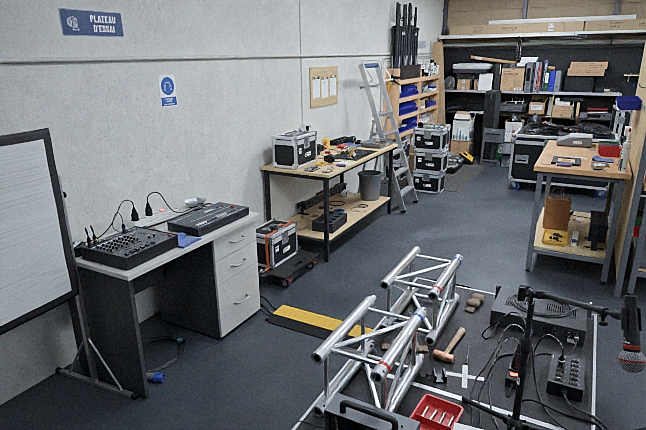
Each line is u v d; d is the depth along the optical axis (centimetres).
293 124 467.7
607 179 355.2
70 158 269.7
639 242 344.7
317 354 178.1
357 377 209.9
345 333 193.9
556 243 395.8
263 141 428.3
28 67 242.9
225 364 285.6
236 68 382.6
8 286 212.9
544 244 399.8
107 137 288.6
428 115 838.1
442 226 508.7
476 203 585.0
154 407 251.3
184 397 258.4
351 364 210.6
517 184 635.7
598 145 425.5
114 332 253.4
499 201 591.7
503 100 834.8
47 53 250.3
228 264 302.9
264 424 238.7
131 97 299.6
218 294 298.3
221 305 302.5
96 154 283.7
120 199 303.0
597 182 588.6
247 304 327.4
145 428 237.1
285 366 283.0
